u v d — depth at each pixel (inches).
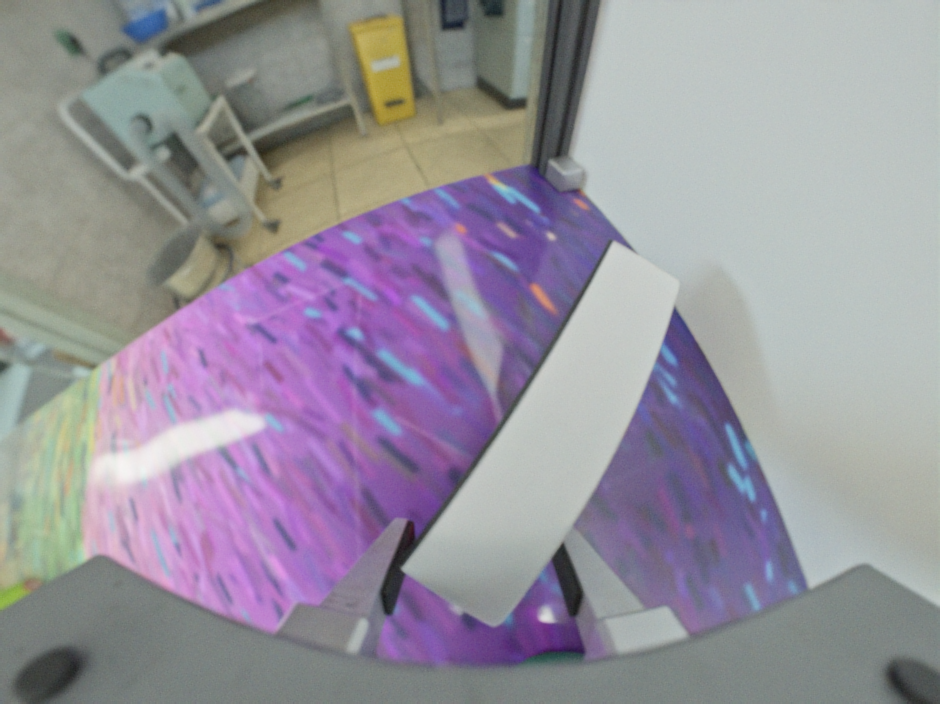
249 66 39.58
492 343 5.63
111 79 14.55
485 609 2.01
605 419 2.64
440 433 5.03
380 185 48.33
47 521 3.69
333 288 6.23
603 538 4.23
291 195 49.56
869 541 2.18
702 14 2.19
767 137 2.46
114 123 18.04
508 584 2.10
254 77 42.15
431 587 2.13
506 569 2.16
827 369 2.77
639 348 2.89
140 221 27.54
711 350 5.19
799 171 2.29
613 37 3.63
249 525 4.30
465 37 52.39
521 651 3.49
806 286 2.80
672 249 5.28
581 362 2.86
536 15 14.98
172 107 21.09
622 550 4.11
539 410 2.70
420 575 2.16
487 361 5.50
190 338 5.92
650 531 4.19
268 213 48.02
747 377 4.40
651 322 3.00
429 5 32.21
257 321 6.00
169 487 4.46
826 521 2.94
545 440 2.59
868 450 2.25
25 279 11.90
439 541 2.27
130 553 3.75
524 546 2.24
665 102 3.63
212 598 3.62
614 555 4.09
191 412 5.16
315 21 37.85
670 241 5.24
